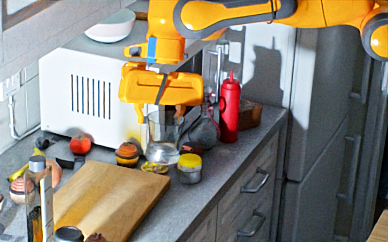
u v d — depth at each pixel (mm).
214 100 2715
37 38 1857
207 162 2411
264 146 2588
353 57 3176
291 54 2668
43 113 2479
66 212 2112
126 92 1978
